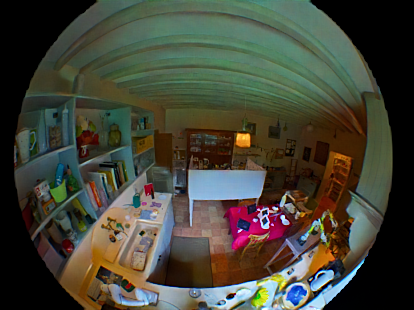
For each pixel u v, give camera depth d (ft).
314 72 1.611
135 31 1.039
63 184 1.056
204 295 1.821
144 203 6.075
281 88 3.750
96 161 3.082
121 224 3.802
